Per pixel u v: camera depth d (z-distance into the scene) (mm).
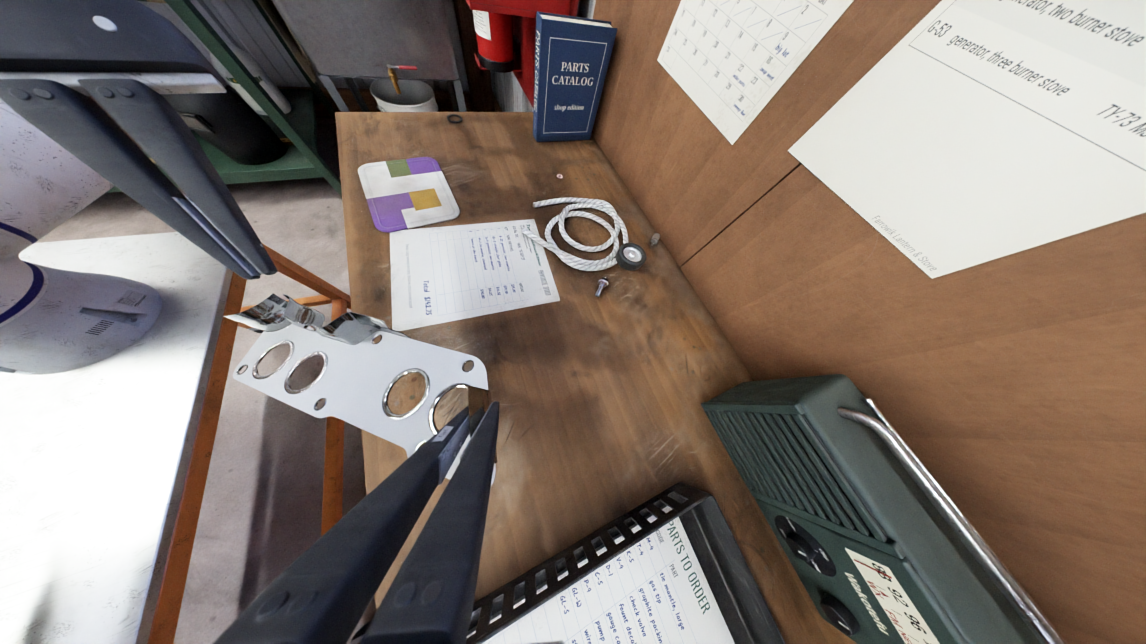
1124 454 178
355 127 524
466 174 527
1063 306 182
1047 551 218
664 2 389
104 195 1064
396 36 924
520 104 1292
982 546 201
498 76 1513
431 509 283
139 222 1044
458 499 82
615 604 271
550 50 464
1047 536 216
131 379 413
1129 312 164
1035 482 214
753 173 344
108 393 401
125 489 360
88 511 345
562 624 256
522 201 524
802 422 256
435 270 414
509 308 410
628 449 351
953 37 189
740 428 337
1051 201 175
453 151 550
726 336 466
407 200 462
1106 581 197
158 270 492
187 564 368
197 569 679
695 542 315
